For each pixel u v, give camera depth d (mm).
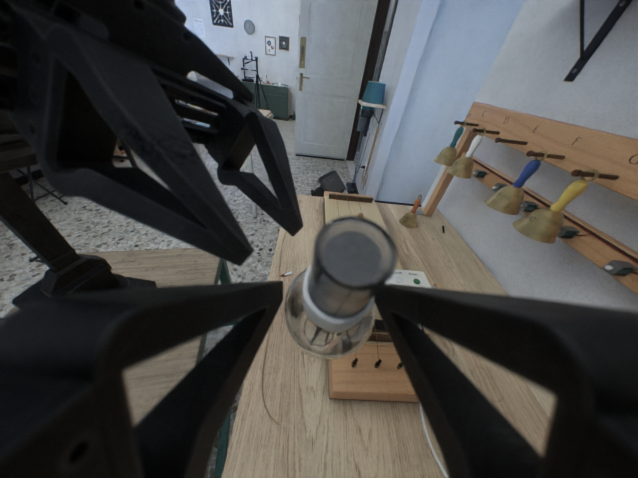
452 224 854
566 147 396
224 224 74
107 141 82
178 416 51
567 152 393
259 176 2690
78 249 1480
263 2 4293
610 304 404
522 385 408
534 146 453
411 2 1453
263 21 4470
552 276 501
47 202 1842
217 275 689
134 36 94
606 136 343
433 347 67
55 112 65
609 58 436
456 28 1476
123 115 58
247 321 79
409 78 1556
